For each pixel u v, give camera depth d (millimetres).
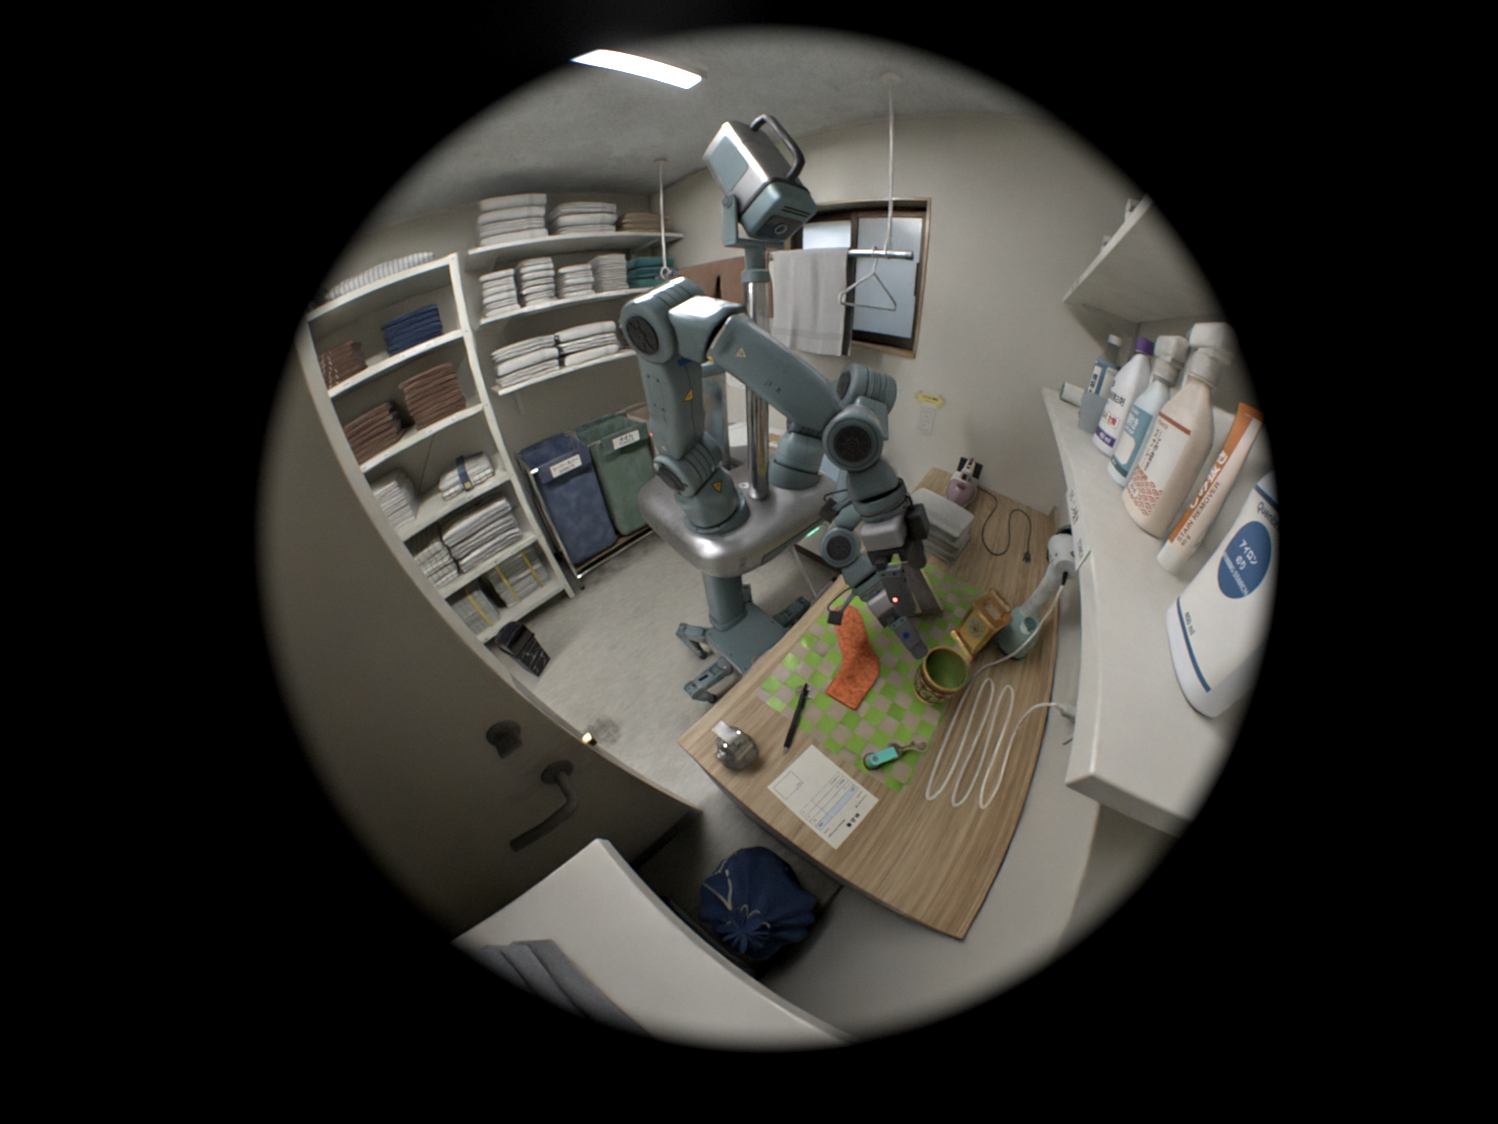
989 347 895
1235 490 134
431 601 168
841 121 624
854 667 592
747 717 529
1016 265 670
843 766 455
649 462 1971
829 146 739
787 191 354
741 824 969
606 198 1190
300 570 76
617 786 467
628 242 1332
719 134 325
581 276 1181
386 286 492
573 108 384
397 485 877
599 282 1318
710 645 1382
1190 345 117
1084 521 203
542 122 395
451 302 923
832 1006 205
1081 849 159
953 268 815
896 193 751
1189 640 85
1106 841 135
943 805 381
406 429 989
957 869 294
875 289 1114
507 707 248
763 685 577
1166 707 78
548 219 967
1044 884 165
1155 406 194
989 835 324
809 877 801
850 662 600
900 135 580
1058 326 689
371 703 127
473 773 223
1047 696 454
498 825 263
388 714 141
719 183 399
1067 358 722
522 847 238
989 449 1086
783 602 1851
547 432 1713
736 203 398
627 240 1285
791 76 384
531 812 311
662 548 2214
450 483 1087
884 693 554
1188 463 137
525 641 1317
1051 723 407
